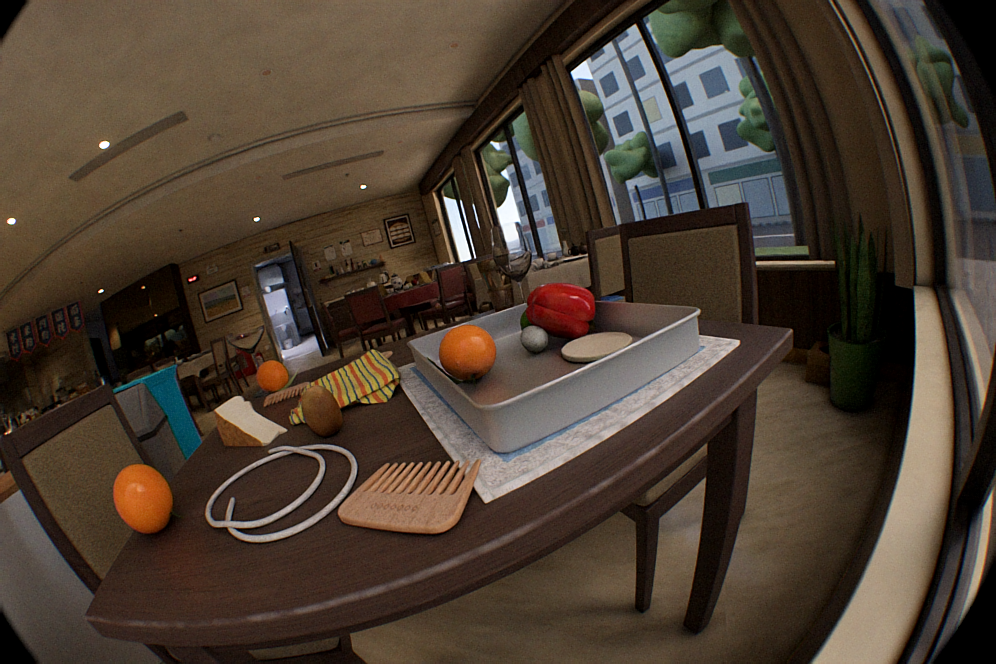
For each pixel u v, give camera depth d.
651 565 0.589
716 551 0.428
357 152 4.005
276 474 0.336
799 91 0.907
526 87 2.765
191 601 0.137
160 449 1.113
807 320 1.330
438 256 7.372
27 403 2.959
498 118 3.502
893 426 0.655
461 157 4.730
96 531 0.266
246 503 0.278
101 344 5.350
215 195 3.368
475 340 0.456
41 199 1.095
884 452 0.602
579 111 2.365
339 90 2.614
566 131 2.567
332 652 0.354
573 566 0.865
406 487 0.269
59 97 0.553
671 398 0.300
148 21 0.700
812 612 0.352
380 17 1.762
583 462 0.252
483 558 0.190
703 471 0.626
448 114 3.771
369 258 6.940
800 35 0.733
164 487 0.234
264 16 1.275
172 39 0.977
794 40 0.767
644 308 0.449
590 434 0.281
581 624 0.654
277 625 0.141
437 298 5.641
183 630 0.111
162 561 0.174
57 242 1.834
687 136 1.769
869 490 0.535
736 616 0.483
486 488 0.246
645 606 0.620
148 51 0.917
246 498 0.288
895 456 0.354
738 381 0.284
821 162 0.978
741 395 0.286
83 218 1.950
